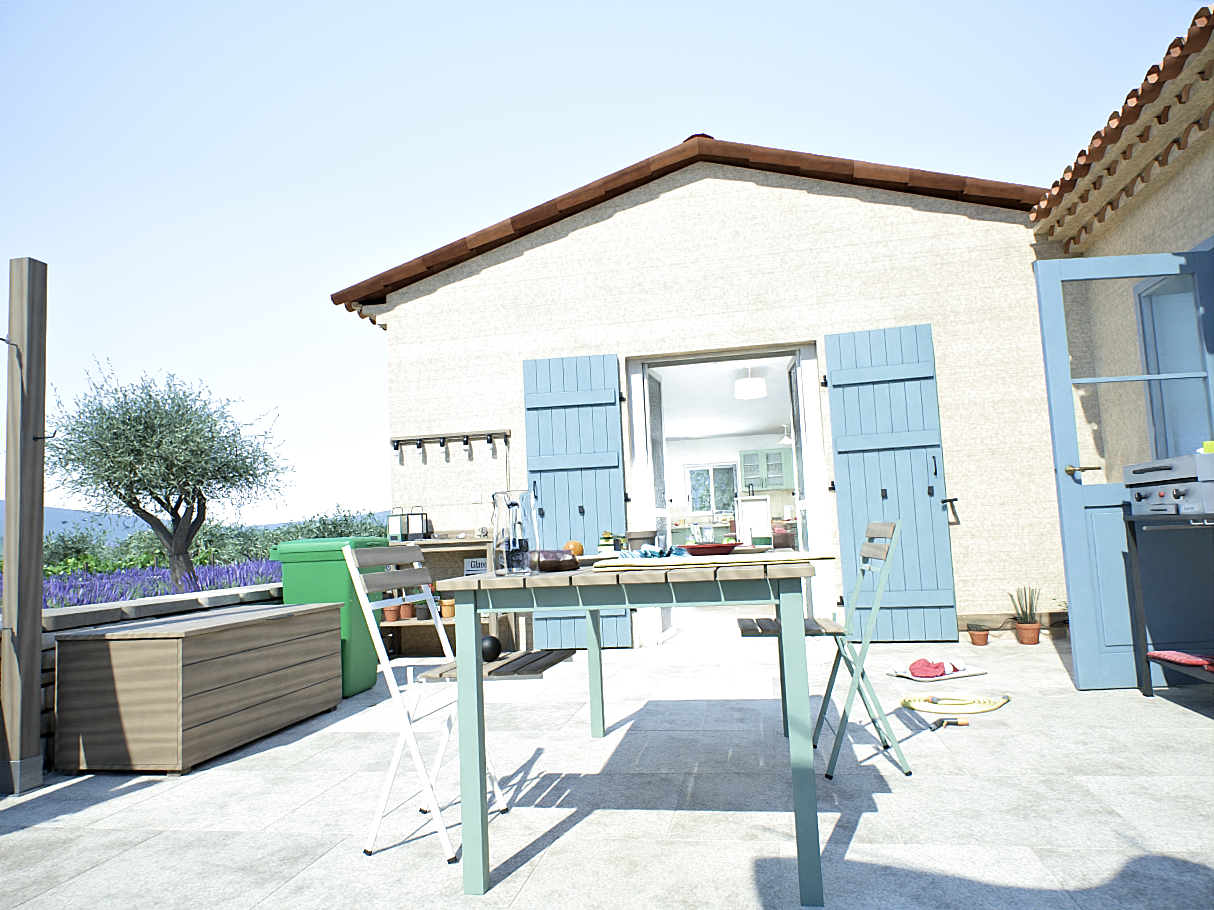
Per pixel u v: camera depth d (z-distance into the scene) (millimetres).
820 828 2259
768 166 6116
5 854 2364
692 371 8687
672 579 1881
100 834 2496
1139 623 3673
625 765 2964
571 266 6297
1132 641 3834
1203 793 2387
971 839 2130
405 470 6417
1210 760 2692
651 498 6180
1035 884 1854
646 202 6226
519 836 2312
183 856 2281
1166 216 4472
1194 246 4213
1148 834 2107
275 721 3678
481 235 6277
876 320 5833
